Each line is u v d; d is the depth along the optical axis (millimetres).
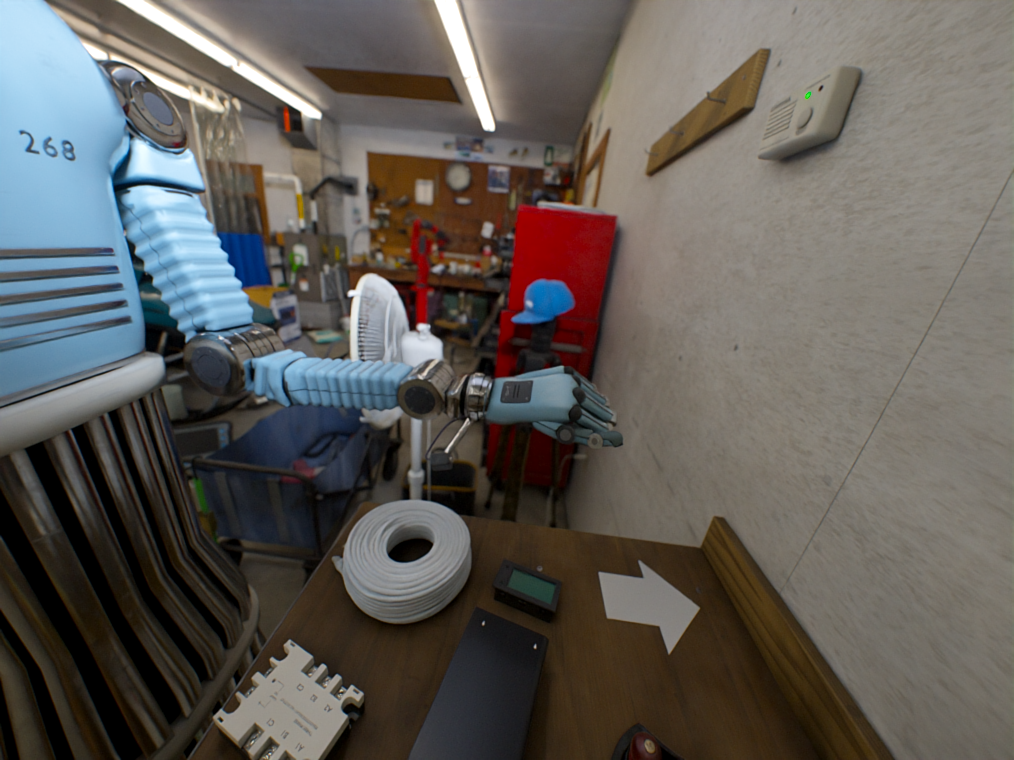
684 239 823
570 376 411
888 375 329
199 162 4759
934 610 271
